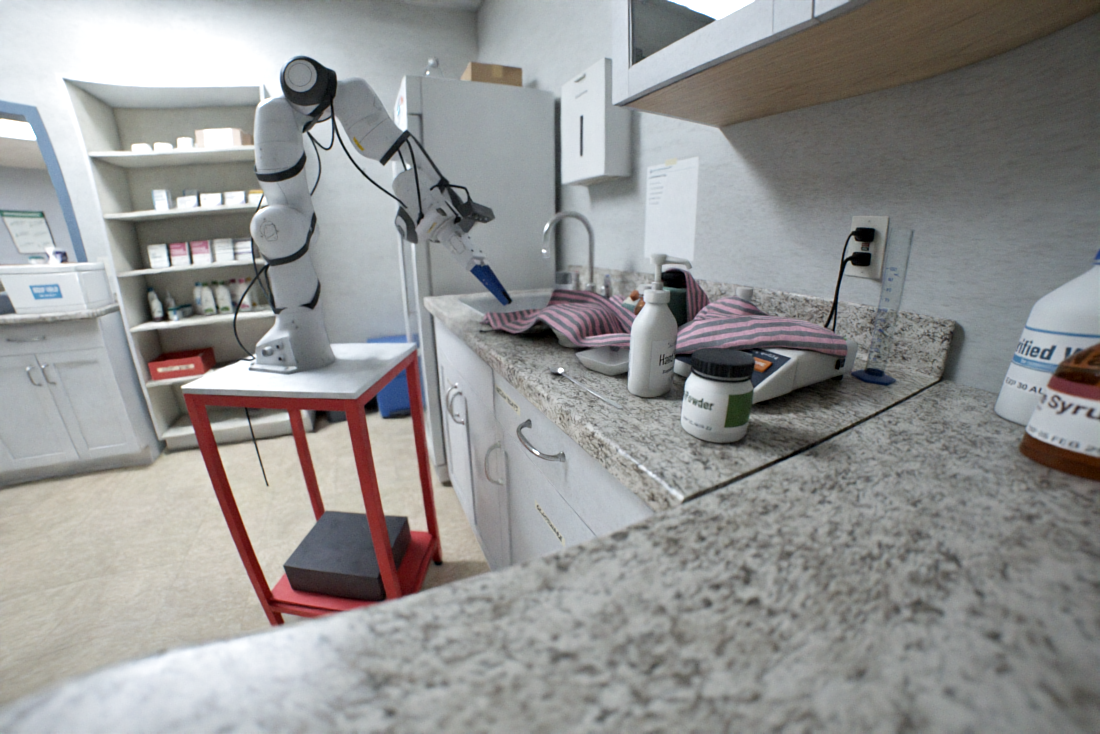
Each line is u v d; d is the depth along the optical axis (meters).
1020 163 0.443
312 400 0.796
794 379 0.493
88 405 1.678
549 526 0.717
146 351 1.941
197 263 1.955
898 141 0.569
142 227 1.928
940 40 0.414
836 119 0.658
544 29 1.609
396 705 0.160
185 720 0.142
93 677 0.157
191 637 0.992
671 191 1.109
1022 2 0.362
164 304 2.081
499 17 2.034
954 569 0.209
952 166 0.507
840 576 0.220
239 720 0.145
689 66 0.590
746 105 0.733
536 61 1.724
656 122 1.114
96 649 0.929
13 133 3.582
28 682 0.864
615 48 0.746
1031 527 0.237
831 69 0.522
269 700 0.155
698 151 0.993
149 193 1.899
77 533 1.357
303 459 1.271
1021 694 0.147
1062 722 0.141
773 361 0.496
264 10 1.887
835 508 0.286
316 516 1.344
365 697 0.163
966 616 0.179
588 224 1.274
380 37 2.182
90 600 1.072
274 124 0.769
